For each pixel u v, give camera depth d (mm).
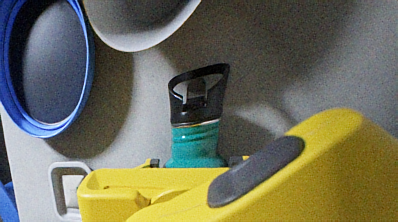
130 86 268
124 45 213
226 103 227
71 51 284
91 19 215
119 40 217
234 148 239
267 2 186
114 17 226
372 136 55
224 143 242
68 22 272
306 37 183
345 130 56
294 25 183
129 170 211
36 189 434
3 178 1854
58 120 339
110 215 171
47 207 439
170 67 239
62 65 296
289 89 200
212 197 82
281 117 210
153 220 104
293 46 188
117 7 229
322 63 184
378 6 160
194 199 92
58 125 332
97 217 179
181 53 229
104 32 218
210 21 208
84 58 280
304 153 62
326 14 173
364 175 57
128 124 288
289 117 207
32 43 306
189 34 220
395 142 55
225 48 211
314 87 192
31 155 403
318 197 62
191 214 86
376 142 55
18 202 482
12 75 349
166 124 265
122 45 213
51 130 345
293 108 203
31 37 304
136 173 202
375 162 56
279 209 66
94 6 216
